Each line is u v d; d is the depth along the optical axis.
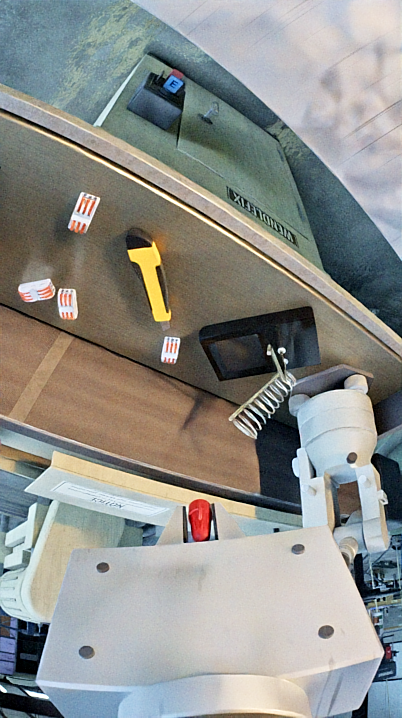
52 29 0.726
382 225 0.396
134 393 0.536
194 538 0.224
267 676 0.111
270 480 0.621
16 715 10.989
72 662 0.123
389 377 0.579
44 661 0.122
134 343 0.522
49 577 0.877
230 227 0.386
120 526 1.065
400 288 1.510
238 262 0.415
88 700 0.116
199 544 0.188
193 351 0.535
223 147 0.718
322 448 0.527
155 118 0.579
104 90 0.909
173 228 0.380
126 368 0.546
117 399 0.515
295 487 0.650
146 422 0.528
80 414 0.472
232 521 0.230
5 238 0.379
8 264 0.408
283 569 0.165
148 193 0.347
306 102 0.291
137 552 0.185
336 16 0.217
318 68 0.262
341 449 0.515
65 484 0.475
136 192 0.346
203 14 0.226
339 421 0.522
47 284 0.425
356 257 1.400
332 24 0.224
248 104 0.955
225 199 0.601
